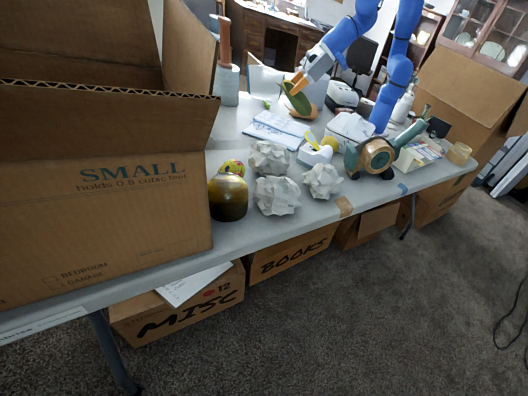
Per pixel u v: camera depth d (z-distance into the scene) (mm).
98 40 355
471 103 1319
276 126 820
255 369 900
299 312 1112
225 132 716
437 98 1432
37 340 764
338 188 644
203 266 425
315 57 747
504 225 2479
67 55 344
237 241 461
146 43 389
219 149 647
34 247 257
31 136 176
